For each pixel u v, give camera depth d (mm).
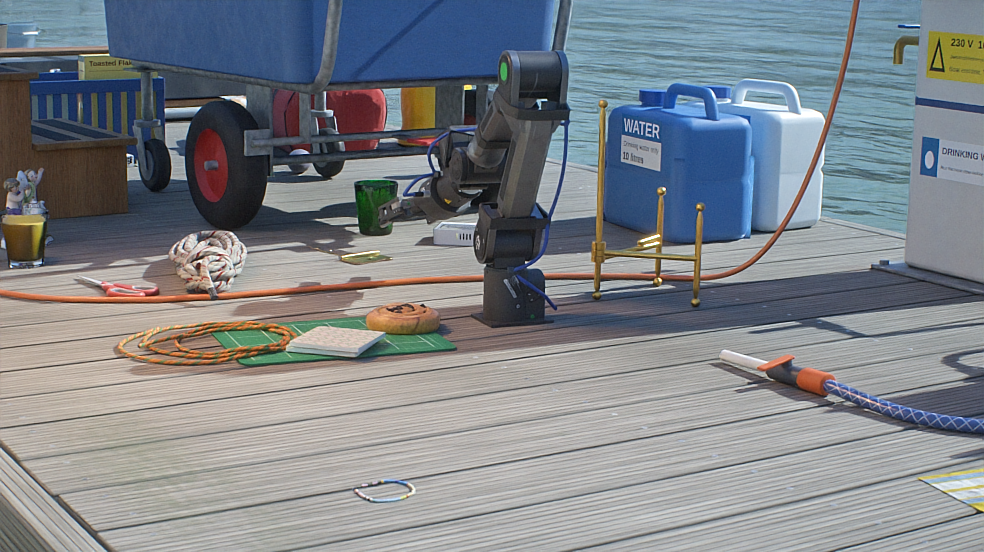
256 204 3055
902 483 1686
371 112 4162
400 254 2904
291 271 2739
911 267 2818
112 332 2290
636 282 2693
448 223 3059
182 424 1857
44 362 2119
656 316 2445
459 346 2243
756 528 1550
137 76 4085
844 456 1777
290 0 2836
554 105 2235
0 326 2315
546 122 2214
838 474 1715
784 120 3138
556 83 2215
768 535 1532
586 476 1699
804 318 2453
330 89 3002
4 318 2362
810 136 3188
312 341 2173
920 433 1865
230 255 2661
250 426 1859
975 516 1584
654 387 2051
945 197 2722
